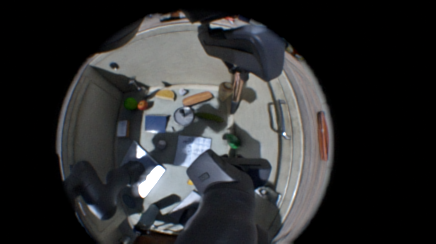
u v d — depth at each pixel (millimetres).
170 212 472
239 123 444
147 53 225
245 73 111
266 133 239
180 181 495
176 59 297
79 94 131
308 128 88
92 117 271
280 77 118
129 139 497
